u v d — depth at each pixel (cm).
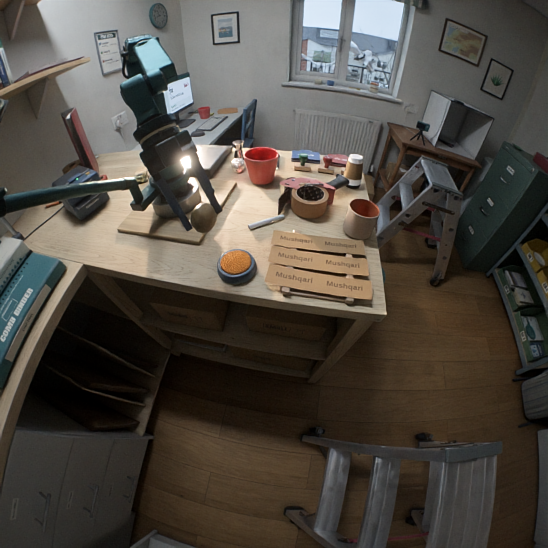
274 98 184.7
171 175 53.1
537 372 103.0
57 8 36.6
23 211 67.9
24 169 63.0
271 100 186.7
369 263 52.9
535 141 119.0
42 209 68.1
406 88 152.3
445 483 30.8
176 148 28.2
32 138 61.9
